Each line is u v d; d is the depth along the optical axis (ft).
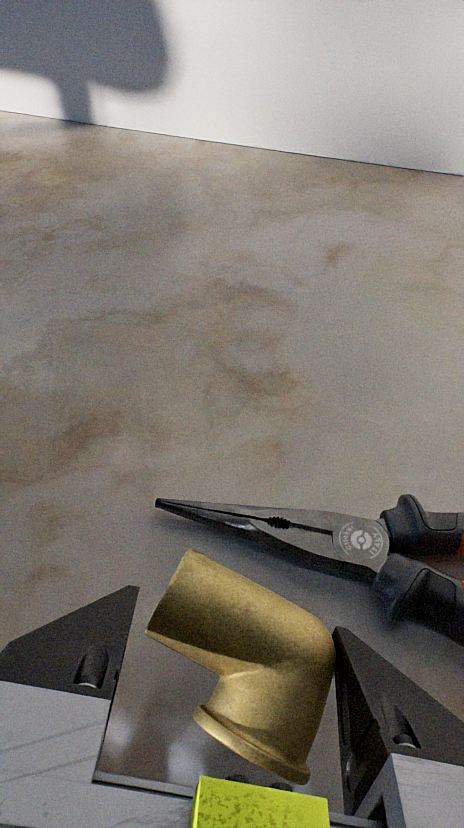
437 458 1.085
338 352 1.265
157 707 0.820
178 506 0.983
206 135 1.869
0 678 0.499
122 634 0.602
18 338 1.301
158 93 1.818
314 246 1.514
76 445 1.111
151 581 0.937
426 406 1.166
